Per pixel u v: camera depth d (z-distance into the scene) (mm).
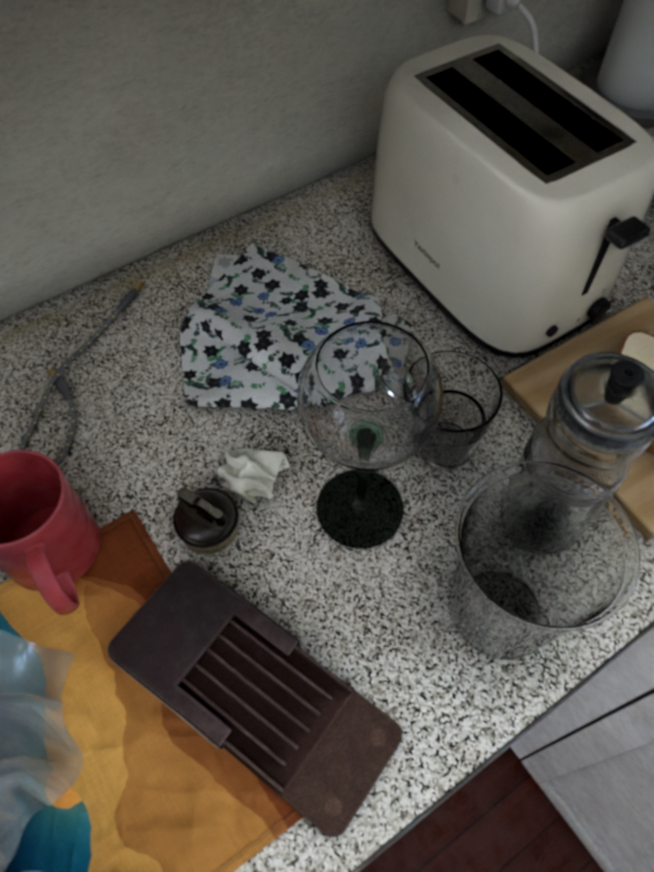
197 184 754
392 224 735
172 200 750
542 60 654
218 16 632
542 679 535
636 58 865
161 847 474
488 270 629
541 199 551
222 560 587
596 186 557
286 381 657
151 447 646
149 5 590
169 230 777
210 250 786
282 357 661
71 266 735
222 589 552
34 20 547
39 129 611
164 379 688
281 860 471
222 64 669
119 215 724
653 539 598
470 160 586
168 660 523
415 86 631
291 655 539
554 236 567
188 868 468
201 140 717
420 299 746
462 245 643
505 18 844
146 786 494
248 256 777
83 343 713
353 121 820
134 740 510
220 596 549
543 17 882
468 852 1253
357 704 521
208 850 473
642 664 723
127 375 691
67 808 487
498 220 586
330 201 831
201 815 485
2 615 560
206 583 555
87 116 628
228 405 662
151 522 605
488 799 1299
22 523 599
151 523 605
